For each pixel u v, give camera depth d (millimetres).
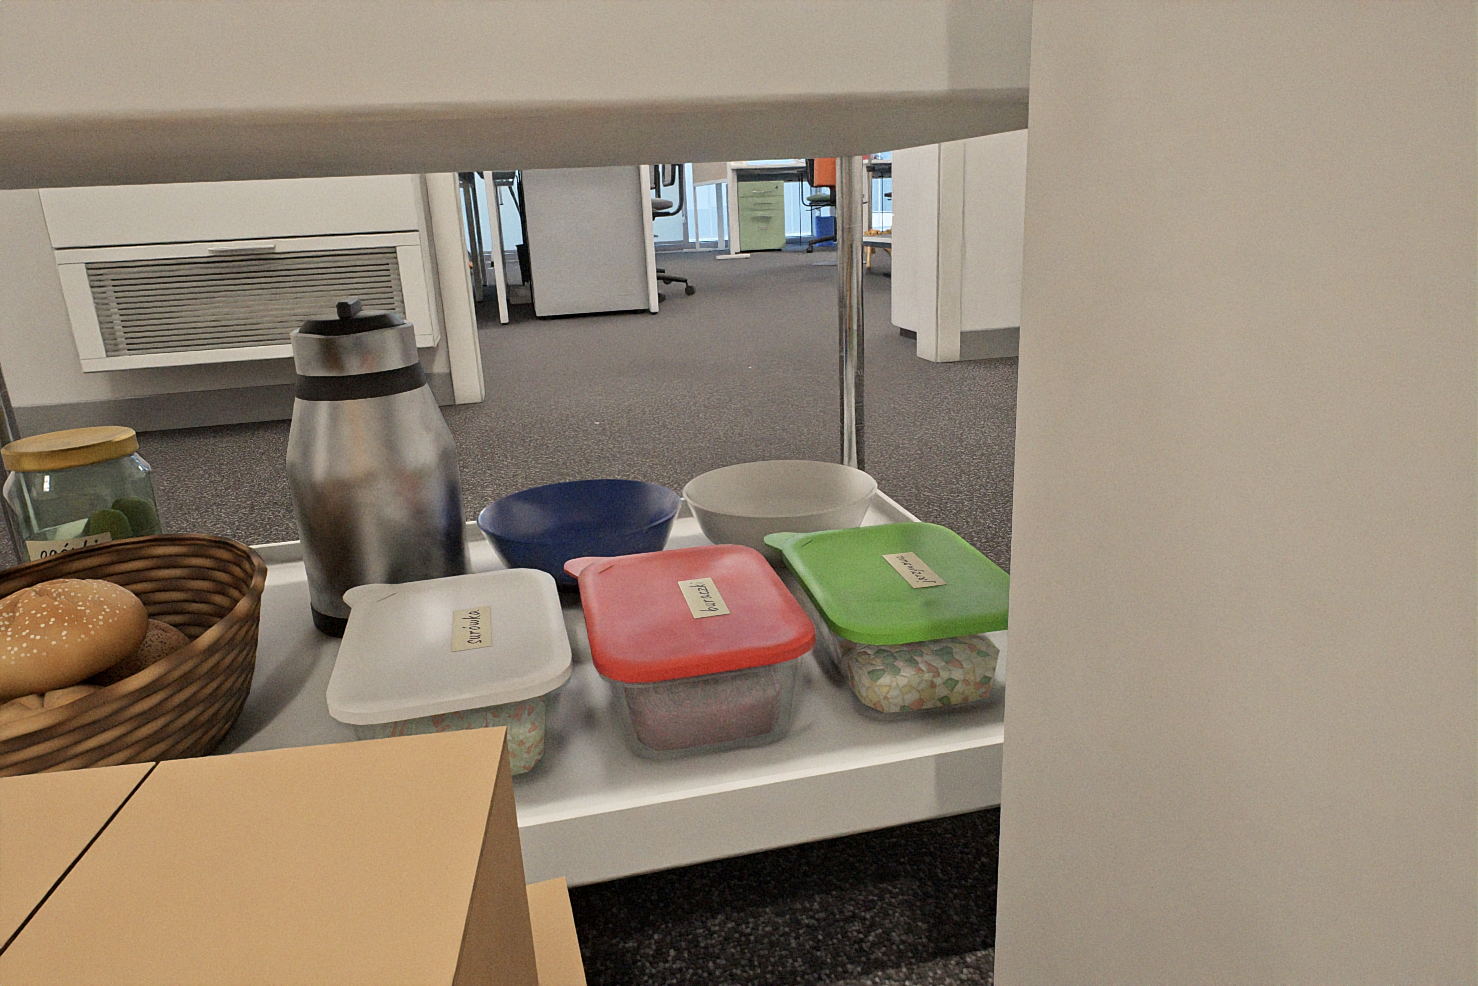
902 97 405
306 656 693
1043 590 283
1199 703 219
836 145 690
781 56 388
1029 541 288
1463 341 148
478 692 486
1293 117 175
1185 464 215
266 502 1540
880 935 576
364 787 261
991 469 1530
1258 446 193
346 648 542
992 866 631
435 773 266
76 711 456
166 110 346
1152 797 241
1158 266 216
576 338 3342
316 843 238
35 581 656
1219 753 214
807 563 636
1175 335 213
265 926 211
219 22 342
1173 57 204
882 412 1971
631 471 1619
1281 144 179
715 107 391
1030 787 304
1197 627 217
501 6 361
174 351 1937
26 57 332
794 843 497
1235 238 193
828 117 449
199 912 216
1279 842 199
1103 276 237
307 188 1903
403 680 506
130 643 564
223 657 548
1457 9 144
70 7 331
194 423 2153
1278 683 194
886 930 580
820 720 575
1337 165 167
